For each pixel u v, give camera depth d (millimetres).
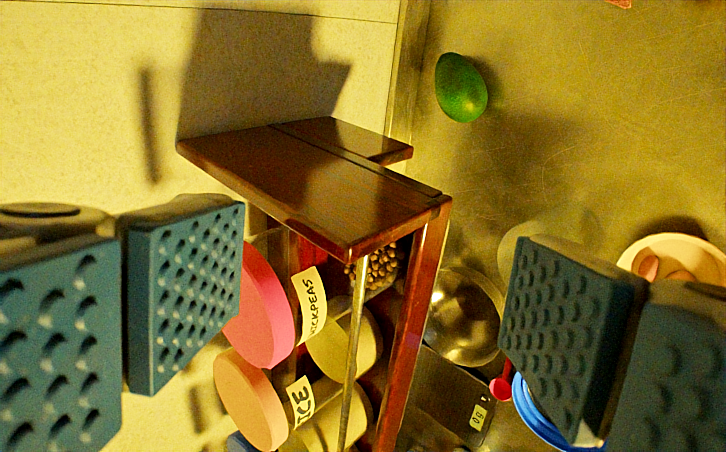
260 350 277
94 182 338
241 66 405
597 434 52
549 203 545
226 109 412
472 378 708
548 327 64
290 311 262
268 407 313
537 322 68
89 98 310
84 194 335
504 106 548
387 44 558
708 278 434
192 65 365
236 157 356
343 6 472
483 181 605
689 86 400
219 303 72
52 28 272
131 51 320
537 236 76
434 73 606
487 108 566
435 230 332
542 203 552
